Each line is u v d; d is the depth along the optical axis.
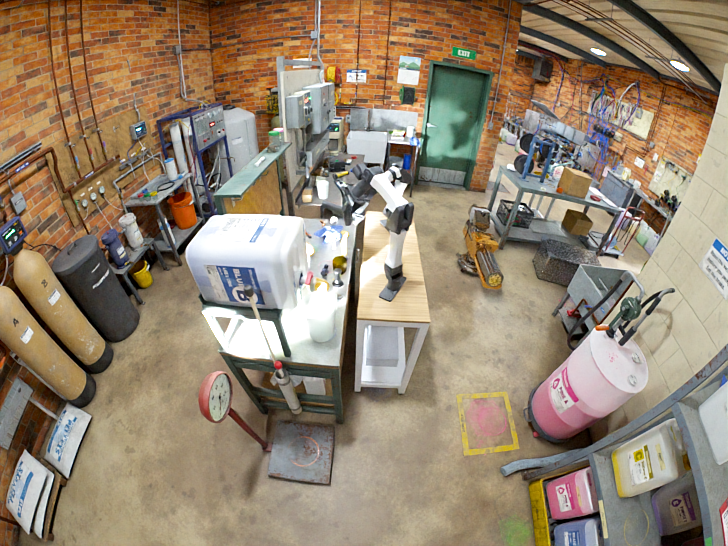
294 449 1.428
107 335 1.772
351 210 1.352
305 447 1.445
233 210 1.151
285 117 1.534
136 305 2.209
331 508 1.220
